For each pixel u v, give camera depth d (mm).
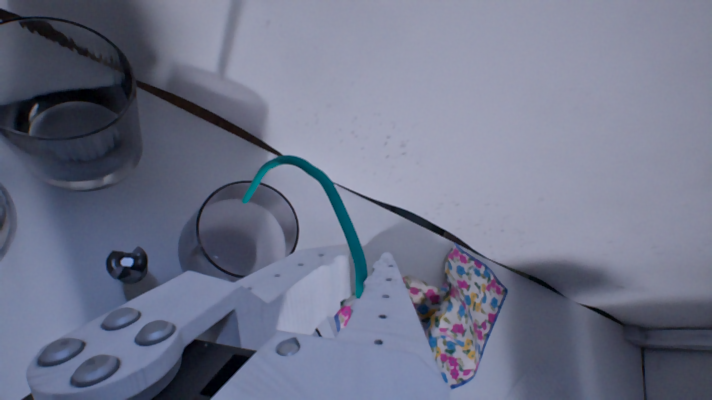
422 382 59
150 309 72
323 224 370
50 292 262
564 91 222
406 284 366
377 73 243
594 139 253
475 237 425
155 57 303
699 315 439
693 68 193
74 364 58
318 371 60
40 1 286
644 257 361
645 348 527
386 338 77
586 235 346
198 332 70
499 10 186
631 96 217
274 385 57
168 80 328
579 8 176
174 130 335
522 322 444
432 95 248
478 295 417
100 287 276
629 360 507
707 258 335
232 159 350
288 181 368
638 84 209
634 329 507
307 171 138
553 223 350
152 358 59
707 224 287
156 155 321
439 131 279
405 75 238
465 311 374
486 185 337
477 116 256
